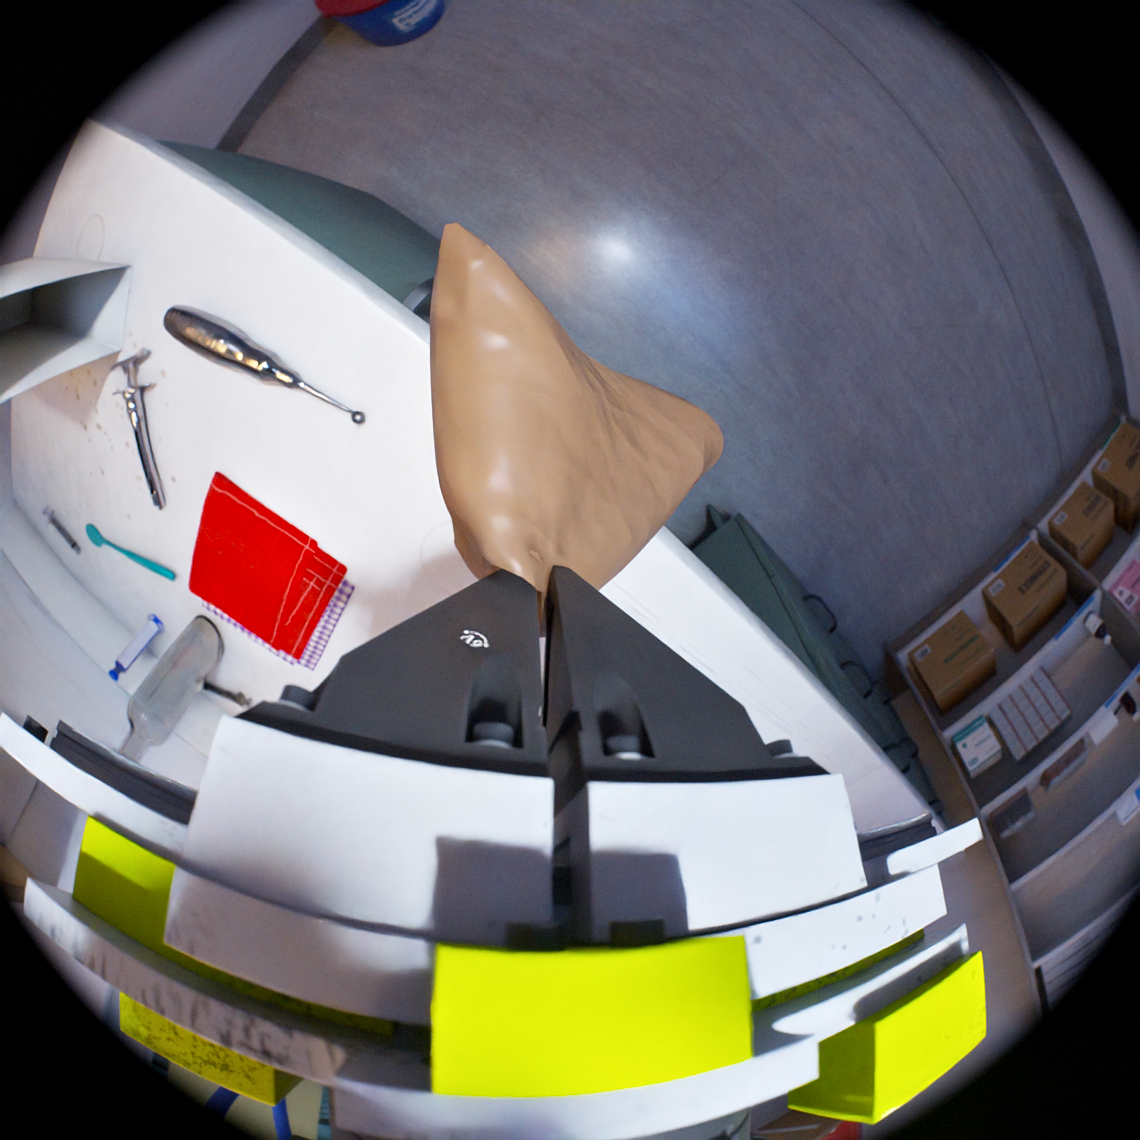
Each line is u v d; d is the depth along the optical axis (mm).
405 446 274
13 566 267
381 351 240
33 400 221
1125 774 517
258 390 249
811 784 56
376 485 289
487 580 96
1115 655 757
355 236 376
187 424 259
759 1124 352
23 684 234
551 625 104
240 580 323
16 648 242
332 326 230
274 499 295
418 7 417
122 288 187
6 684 210
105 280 178
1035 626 1110
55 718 259
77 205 124
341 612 347
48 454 260
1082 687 852
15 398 213
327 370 245
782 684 382
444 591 335
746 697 391
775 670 372
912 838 66
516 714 64
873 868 56
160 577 344
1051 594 1027
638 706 69
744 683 381
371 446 274
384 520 303
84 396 233
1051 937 424
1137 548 681
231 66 359
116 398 239
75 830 210
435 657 68
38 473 271
